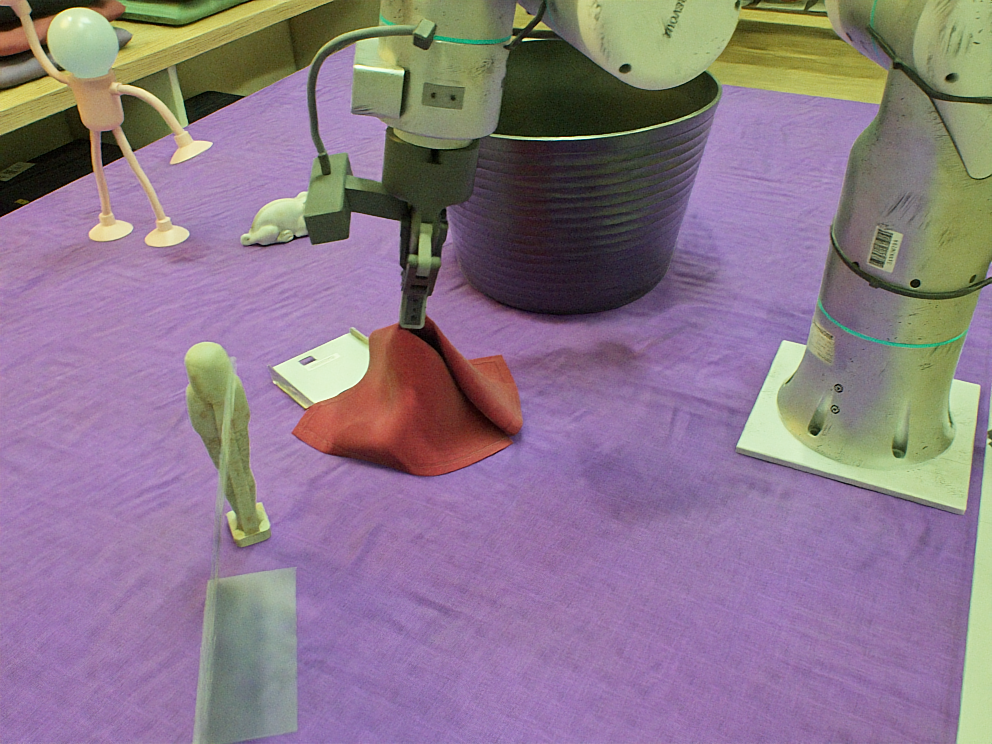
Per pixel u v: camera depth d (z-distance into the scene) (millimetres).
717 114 1537
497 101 688
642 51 554
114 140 1778
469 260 1046
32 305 1087
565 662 659
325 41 2299
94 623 699
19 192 1557
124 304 1083
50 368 979
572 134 1182
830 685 638
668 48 558
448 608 702
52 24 1053
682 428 870
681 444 851
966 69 598
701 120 925
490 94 674
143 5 1670
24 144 1744
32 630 695
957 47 591
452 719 624
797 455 821
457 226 1028
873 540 747
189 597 717
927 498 773
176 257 1175
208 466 843
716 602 700
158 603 713
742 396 907
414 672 655
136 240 1217
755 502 786
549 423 881
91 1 1514
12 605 715
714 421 877
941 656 655
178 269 1149
